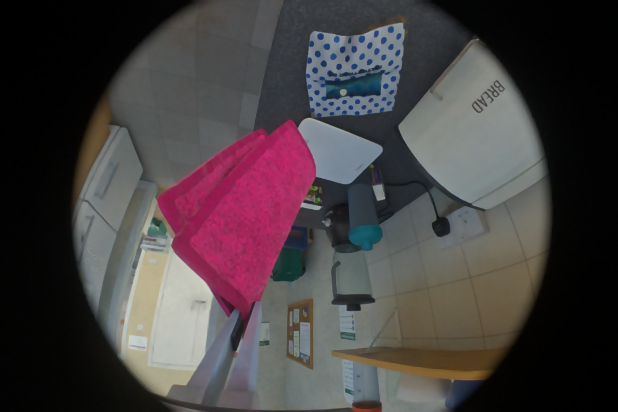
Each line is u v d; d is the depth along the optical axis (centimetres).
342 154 52.6
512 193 39.0
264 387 170.1
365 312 92.1
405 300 72.2
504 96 26.6
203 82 122.2
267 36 101.6
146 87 120.1
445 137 36.5
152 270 322.3
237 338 11.8
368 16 28.1
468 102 31.4
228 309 13.5
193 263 10.7
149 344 275.0
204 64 112.3
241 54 109.2
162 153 175.0
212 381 8.3
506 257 44.2
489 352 38.6
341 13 27.9
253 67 116.3
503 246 45.4
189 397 6.7
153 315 295.2
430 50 31.9
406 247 76.4
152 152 173.0
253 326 11.7
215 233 12.9
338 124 46.7
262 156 18.4
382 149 51.2
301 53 33.3
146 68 108.7
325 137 47.7
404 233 78.5
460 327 51.5
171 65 110.2
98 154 124.7
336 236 74.5
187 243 10.8
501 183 36.7
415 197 74.2
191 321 313.0
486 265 48.6
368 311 89.8
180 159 183.1
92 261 120.4
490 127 30.4
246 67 116.1
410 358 48.4
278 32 30.3
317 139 48.2
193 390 7.1
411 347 65.2
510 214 44.8
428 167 41.4
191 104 135.4
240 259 14.1
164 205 10.3
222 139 164.9
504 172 34.1
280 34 30.5
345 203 77.5
